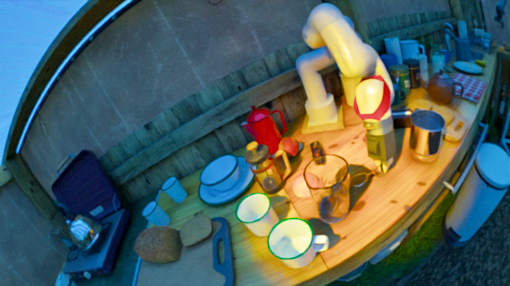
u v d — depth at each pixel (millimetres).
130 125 743
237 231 457
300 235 358
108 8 424
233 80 724
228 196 579
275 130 632
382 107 284
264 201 445
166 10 561
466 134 243
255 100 736
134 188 857
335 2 572
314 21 324
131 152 767
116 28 534
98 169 651
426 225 679
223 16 623
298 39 717
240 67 736
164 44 630
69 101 601
